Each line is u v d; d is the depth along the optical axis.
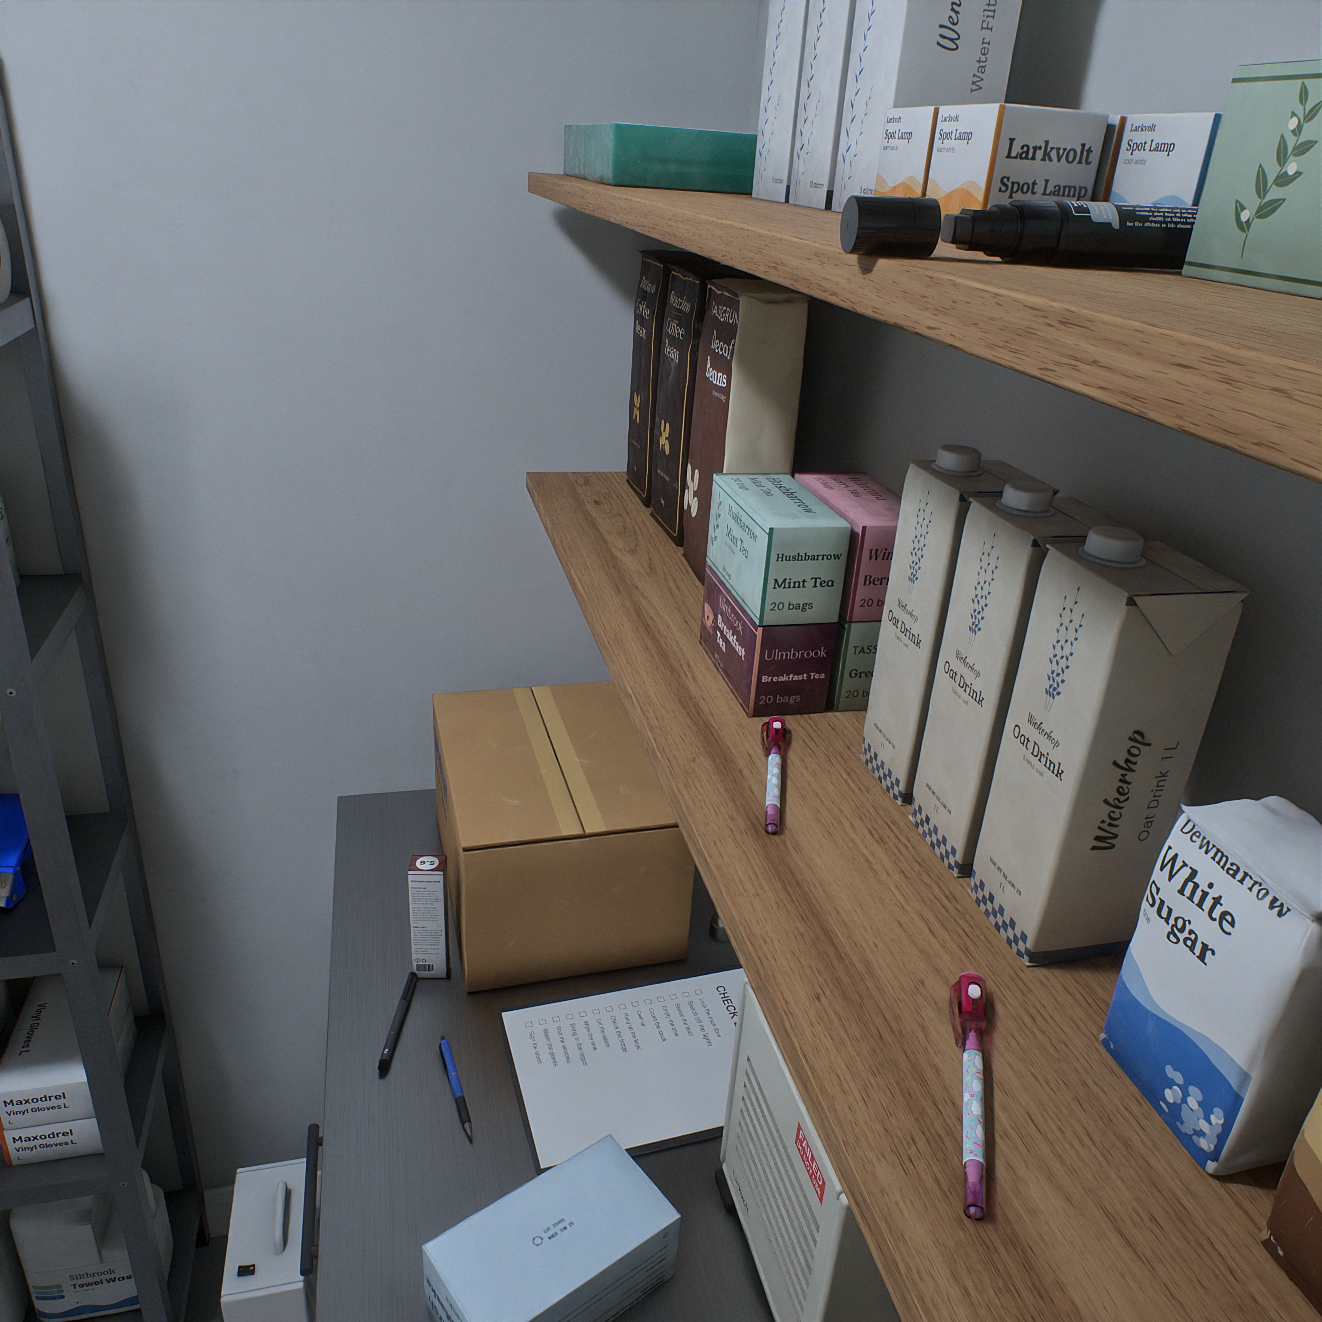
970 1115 0.476
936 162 0.554
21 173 1.152
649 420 1.239
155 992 1.645
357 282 1.283
